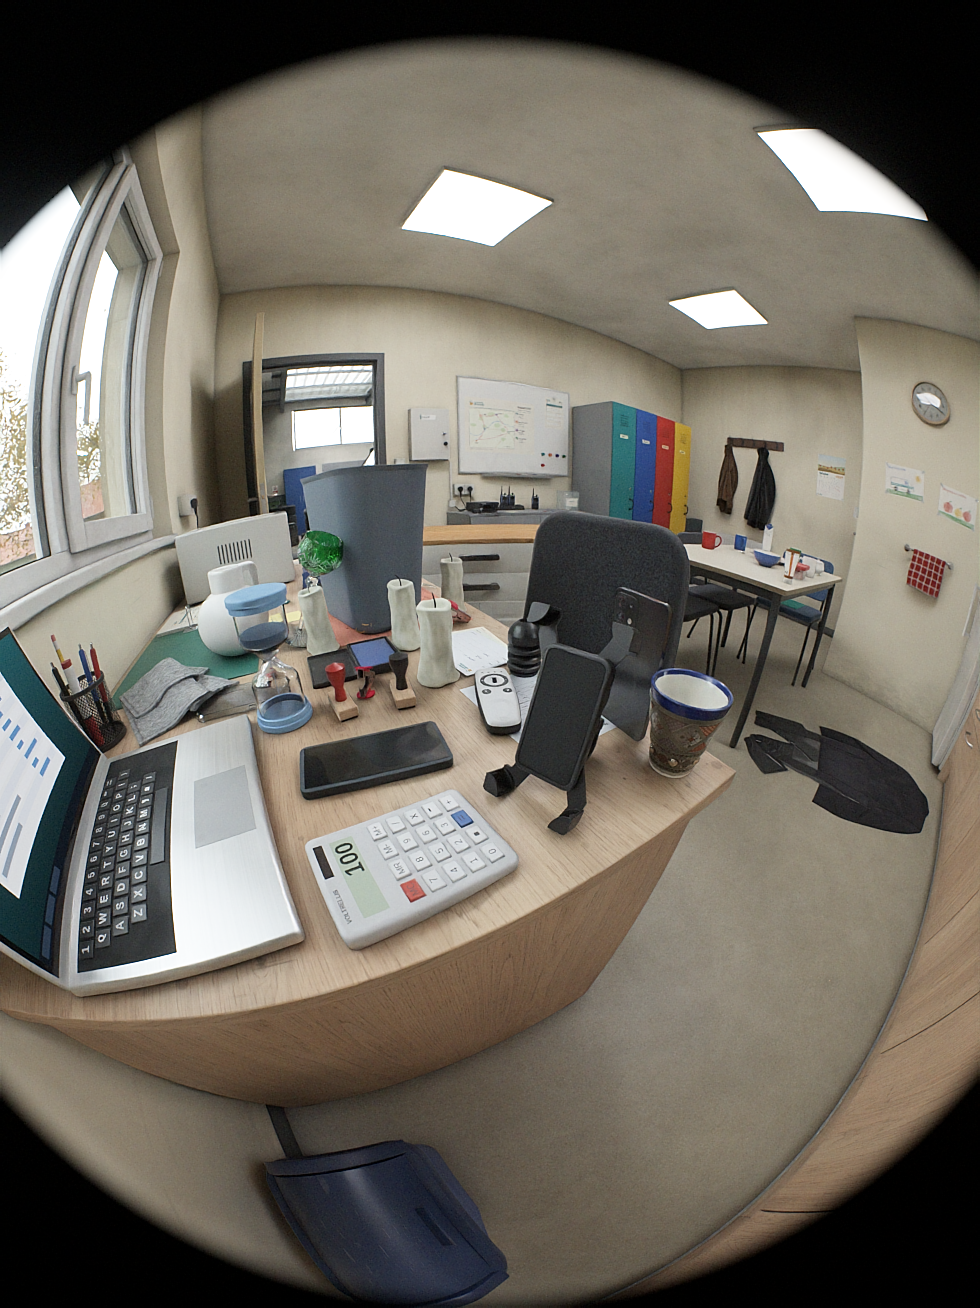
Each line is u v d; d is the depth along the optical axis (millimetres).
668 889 946
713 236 849
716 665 2246
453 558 777
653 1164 265
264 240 919
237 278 1200
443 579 768
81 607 445
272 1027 201
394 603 609
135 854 229
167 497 987
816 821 1055
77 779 257
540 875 272
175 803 294
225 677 563
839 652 1990
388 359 2136
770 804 1179
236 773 343
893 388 959
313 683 531
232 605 356
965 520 860
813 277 776
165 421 877
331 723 457
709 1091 398
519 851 294
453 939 225
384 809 335
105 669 523
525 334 2446
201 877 229
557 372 2734
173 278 551
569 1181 267
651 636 367
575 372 2800
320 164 459
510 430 2804
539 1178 283
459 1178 289
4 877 97
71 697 316
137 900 190
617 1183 240
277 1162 140
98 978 119
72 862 189
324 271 1445
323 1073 305
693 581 4227
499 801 346
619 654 296
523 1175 294
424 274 1703
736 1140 249
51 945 108
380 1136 371
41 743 217
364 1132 374
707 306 1648
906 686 1520
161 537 971
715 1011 584
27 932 91
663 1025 588
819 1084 277
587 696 304
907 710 1524
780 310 1323
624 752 403
